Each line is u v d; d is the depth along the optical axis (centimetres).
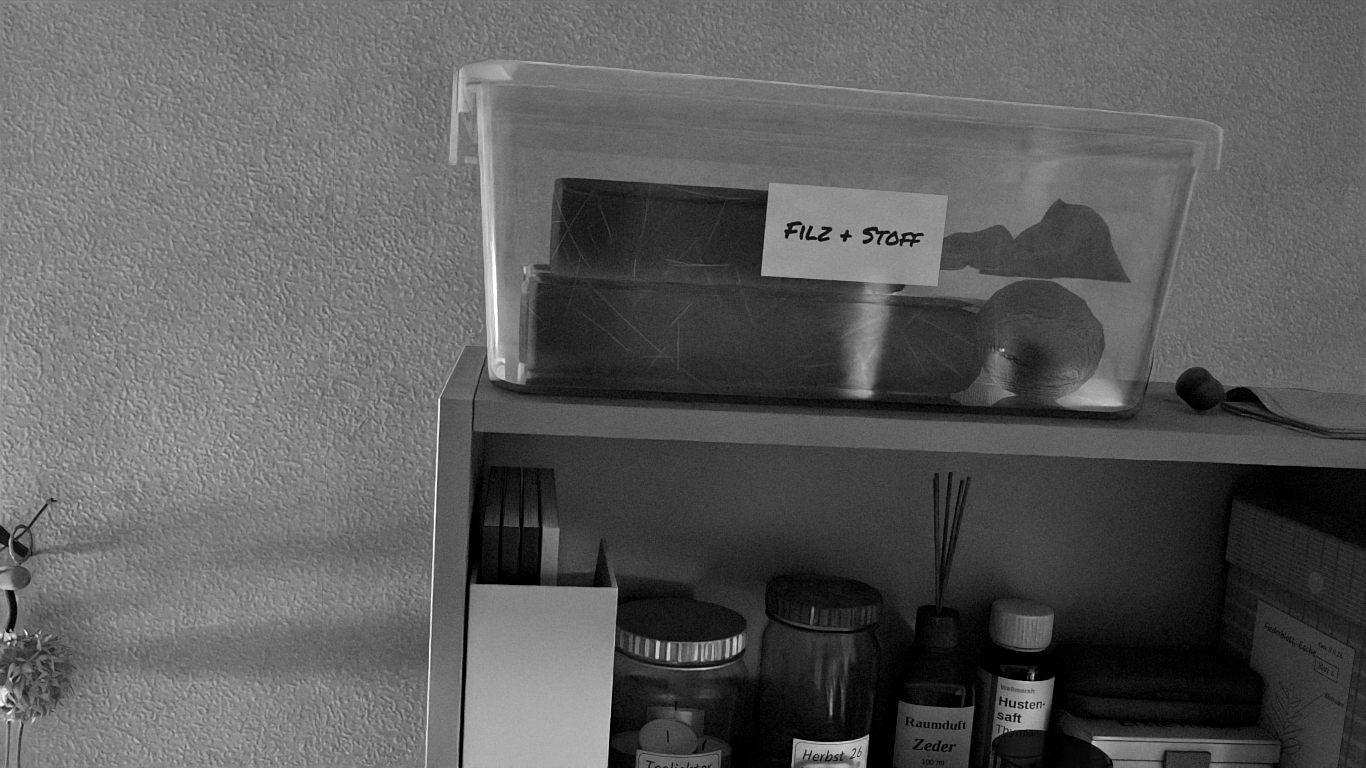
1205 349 113.7
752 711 84.7
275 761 108.3
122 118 99.4
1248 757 78.0
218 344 102.8
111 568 104.3
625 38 103.4
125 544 104.1
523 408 57.4
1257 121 111.2
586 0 102.6
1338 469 81.3
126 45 98.7
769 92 105.5
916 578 84.8
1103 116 109.4
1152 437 61.5
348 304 103.7
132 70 99.0
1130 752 77.4
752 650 84.1
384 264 103.6
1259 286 113.5
